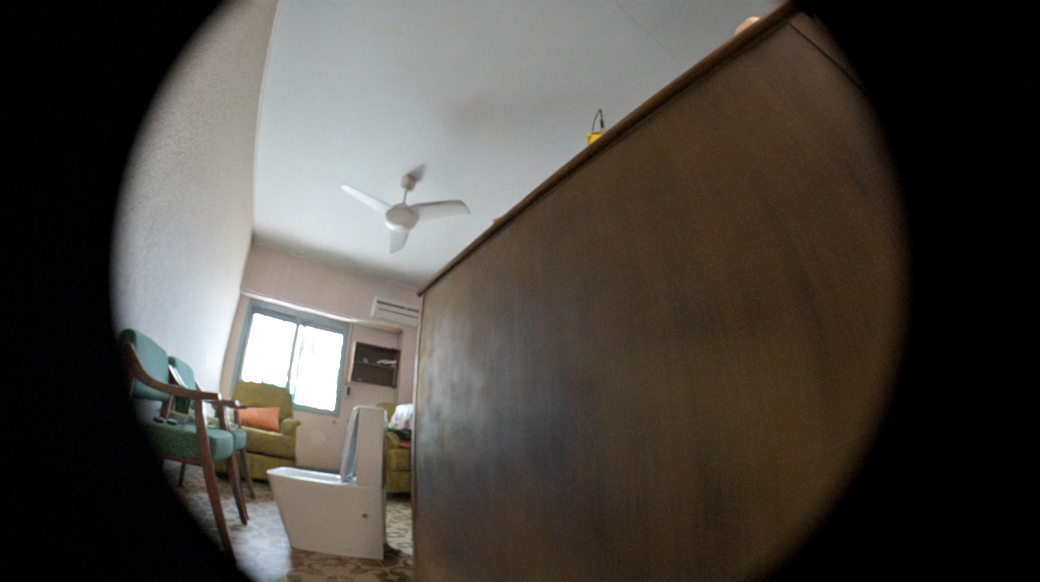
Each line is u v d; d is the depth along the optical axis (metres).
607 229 0.340
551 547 0.270
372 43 1.610
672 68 1.780
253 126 1.899
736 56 0.240
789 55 0.193
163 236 1.066
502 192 2.944
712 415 0.202
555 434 0.319
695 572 0.161
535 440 0.339
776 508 0.140
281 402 2.776
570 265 0.372
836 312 0.149
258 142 2.140
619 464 0.250
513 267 0.464
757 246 0.206
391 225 2.495
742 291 0.209
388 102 2.026
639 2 1.406
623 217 0.326
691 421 0.214
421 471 0.534
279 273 3.507
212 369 2.401
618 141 0.357
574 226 0.383
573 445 0.297
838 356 0.142
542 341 0.376
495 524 0.345
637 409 0.255
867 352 0.127
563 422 0.316
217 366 2.593
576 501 0.270
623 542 0.216
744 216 0.219
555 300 0.377
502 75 1.904
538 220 0.445
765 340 0.186
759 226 0.207
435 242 3.631
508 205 3.109
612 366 0.290
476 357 0.481
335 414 3.507
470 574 0.348
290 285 3.550
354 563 0.962
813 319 0.161
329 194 2.819
